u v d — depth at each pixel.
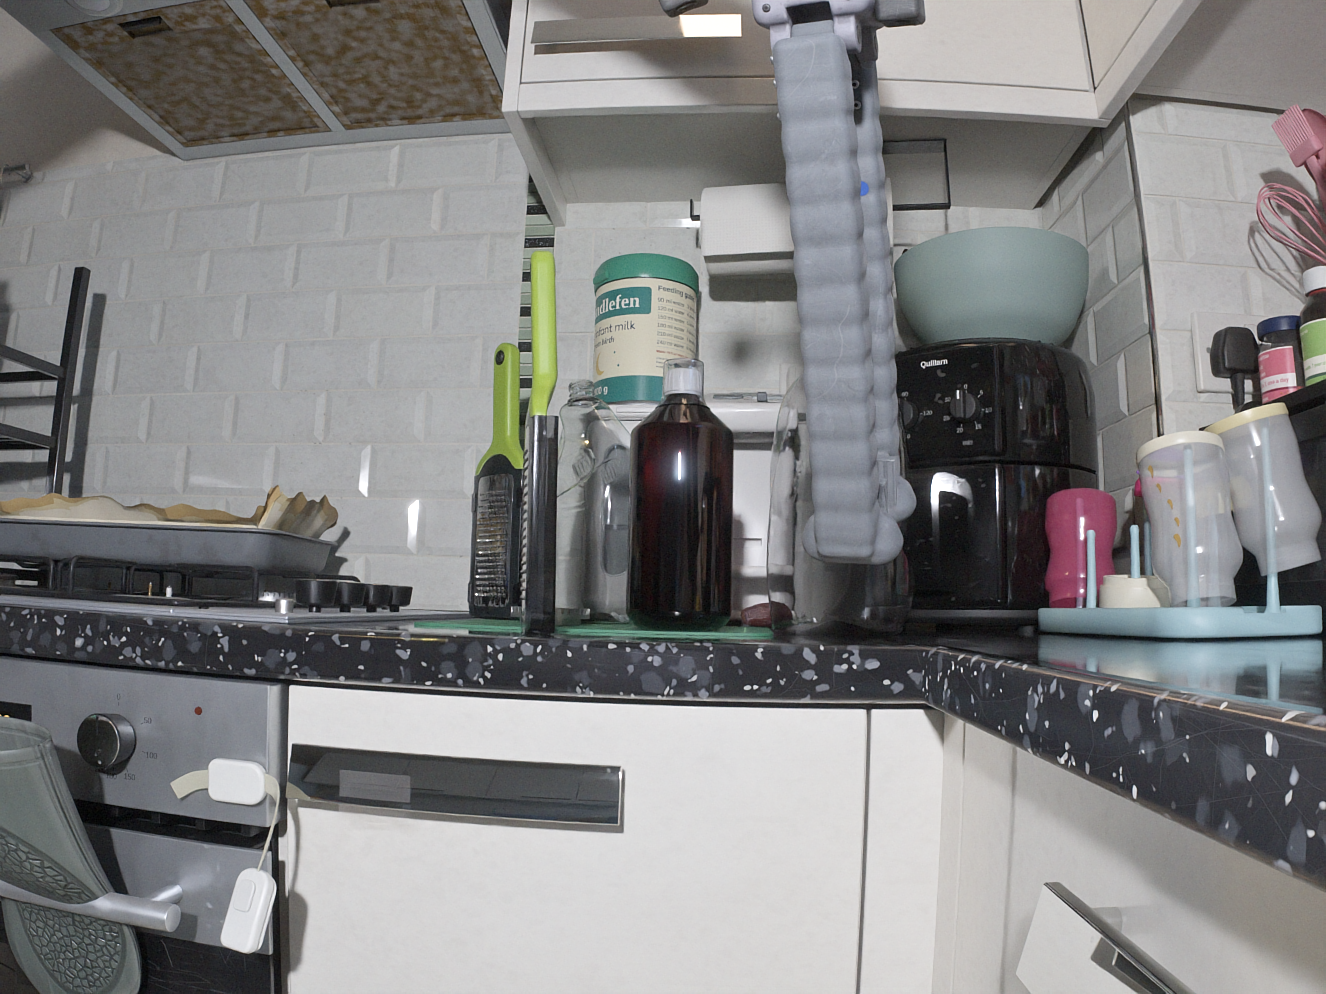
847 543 0.470
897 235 1.193
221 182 1.291
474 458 1.203
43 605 0.629
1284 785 0.168
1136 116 0.881
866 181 0.467
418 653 0.574
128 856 0.572
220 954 0.558
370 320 1.235
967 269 0.921
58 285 1.290
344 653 0.578
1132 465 0.902
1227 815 0.191
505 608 0.901
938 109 0.887
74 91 1.348
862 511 0.460
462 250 1.237
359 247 1.251
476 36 1.015
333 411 1.223
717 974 0.553
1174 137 0.877
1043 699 0.328
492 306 1.223
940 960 0.524
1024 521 0.851
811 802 0.563
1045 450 0.862
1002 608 0.845
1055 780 0.358
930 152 1.041
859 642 0.591
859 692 0.550
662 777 0.572
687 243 1.213
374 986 0.568
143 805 0.575
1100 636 0.691
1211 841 0.228
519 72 0.927
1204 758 0.204
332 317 1.244
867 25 0.417
